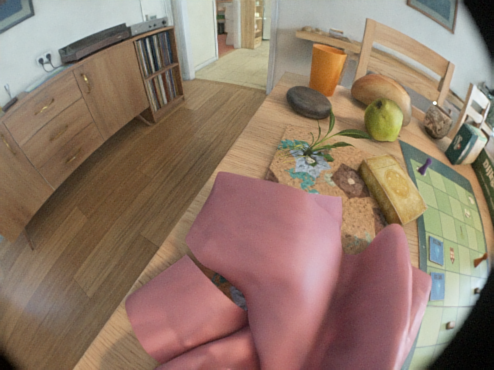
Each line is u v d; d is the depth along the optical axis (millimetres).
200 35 2283
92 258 800
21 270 640
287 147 231
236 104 1776
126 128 1614
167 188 1127
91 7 917
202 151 1338
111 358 78
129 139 1493
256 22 3340
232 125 1536
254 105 1752
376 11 804
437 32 517
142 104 1381
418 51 320
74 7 795
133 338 95
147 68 1379
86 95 920
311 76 332
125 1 1146
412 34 714
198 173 1199
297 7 1152
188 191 1106
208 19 2272
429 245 110
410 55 353
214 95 1931
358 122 274
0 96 580
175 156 1317
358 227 148
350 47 883
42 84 627
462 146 150
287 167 208
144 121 1536
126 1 1154
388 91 240
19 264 664
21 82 702
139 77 1250
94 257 805
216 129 1508
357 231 146
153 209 1026
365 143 235
